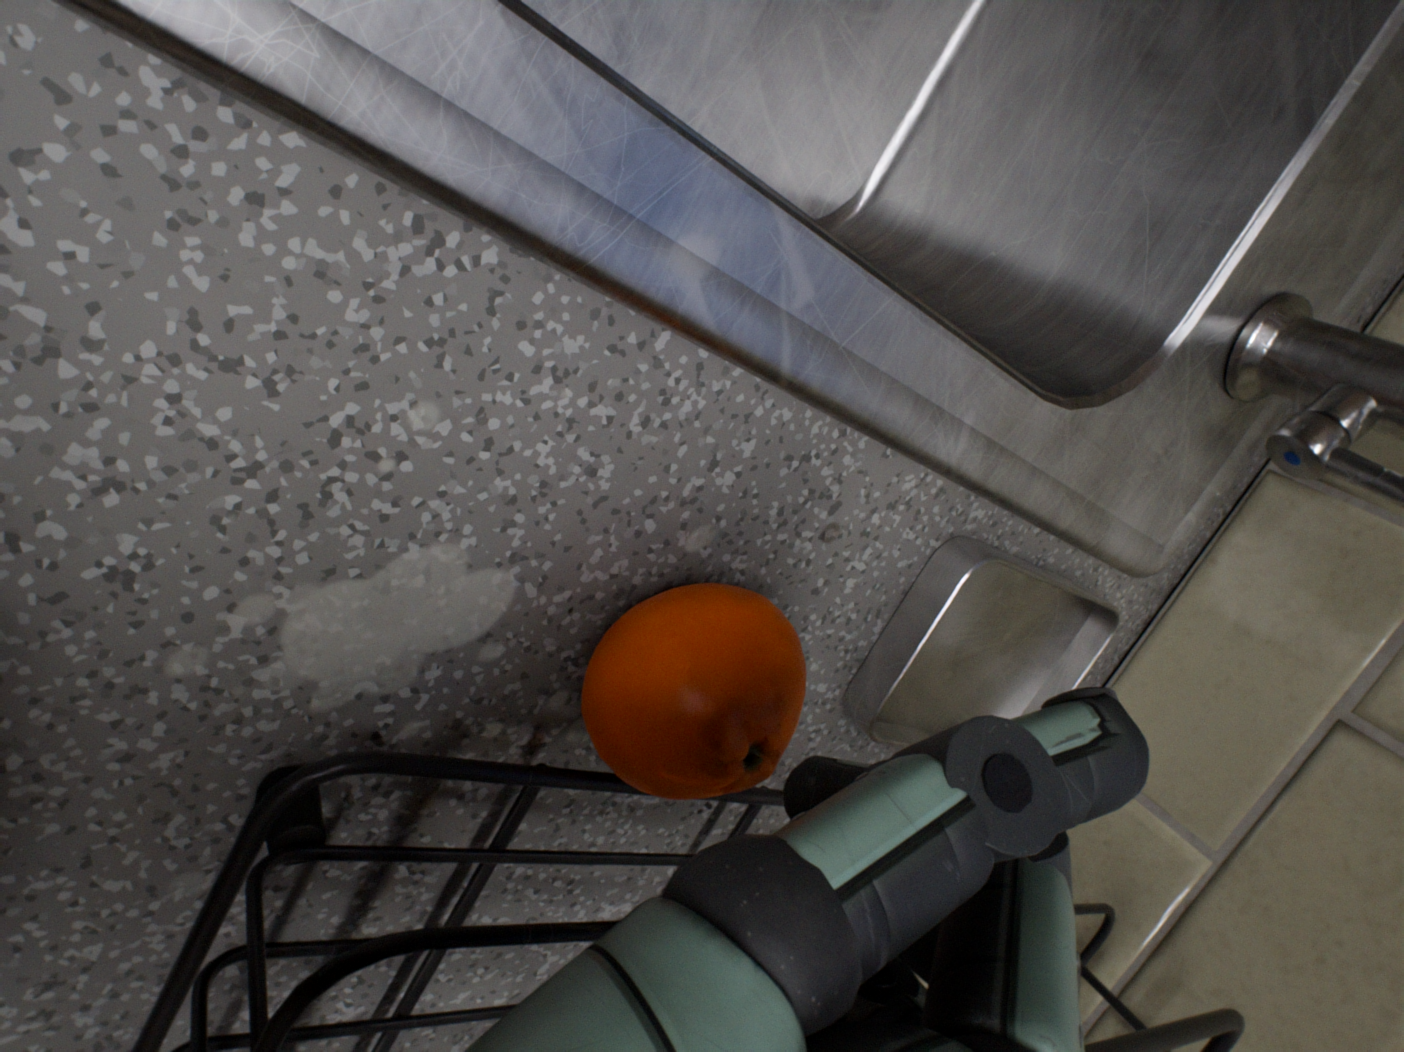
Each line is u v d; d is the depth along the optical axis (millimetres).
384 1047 244
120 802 193
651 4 333
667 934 85
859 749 332
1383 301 369
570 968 85
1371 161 312
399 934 151
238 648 190
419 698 220
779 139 385
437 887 255
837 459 254
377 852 206
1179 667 385
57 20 129
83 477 160
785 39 365
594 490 217
